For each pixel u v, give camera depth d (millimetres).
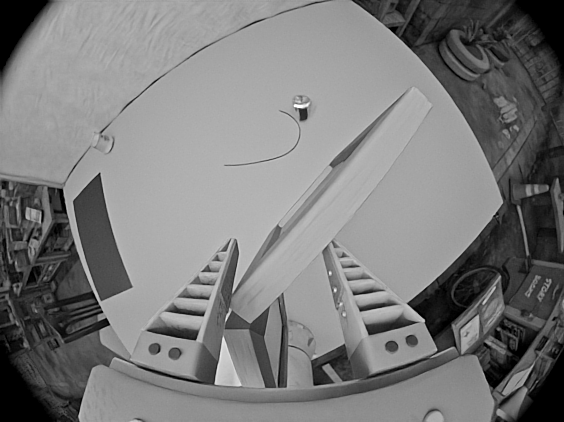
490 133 1231
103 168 654
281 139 615
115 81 510
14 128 228
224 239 612
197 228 618
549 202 849
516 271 757
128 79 550
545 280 458
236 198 615
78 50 276
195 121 634
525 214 1167
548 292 389
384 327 64
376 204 592
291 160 611
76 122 508
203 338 52
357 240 592
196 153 629
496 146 1222
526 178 1177
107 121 644
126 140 651
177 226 623
